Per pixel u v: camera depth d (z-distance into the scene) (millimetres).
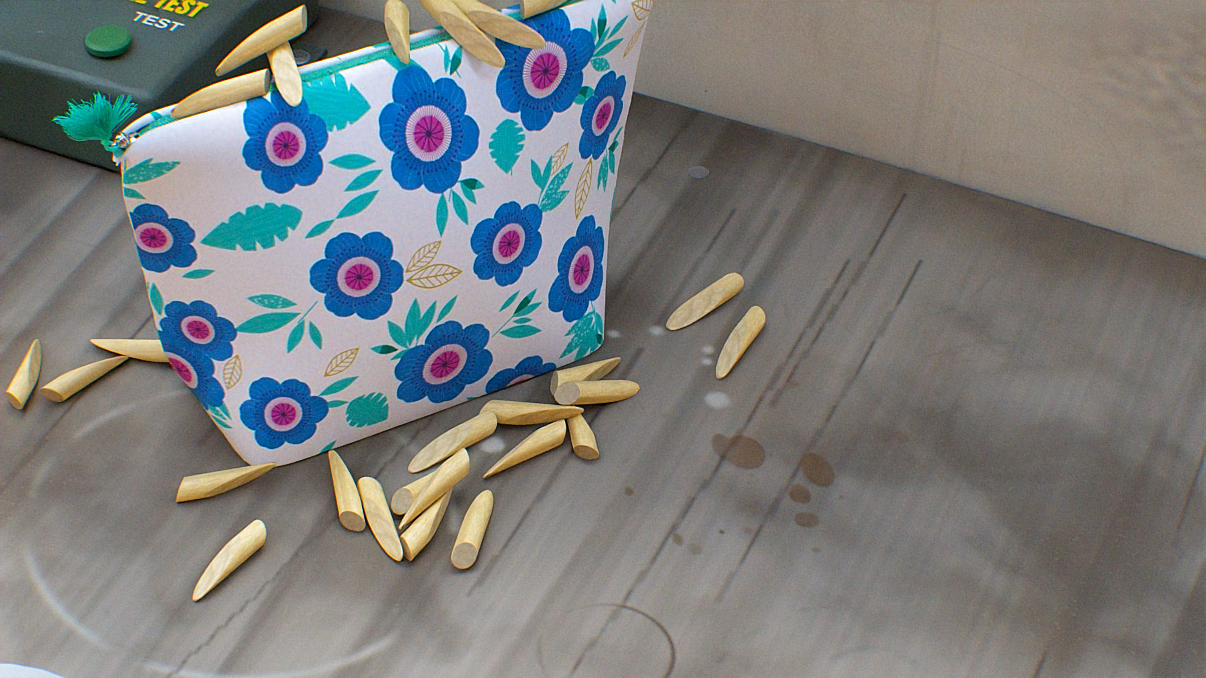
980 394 1037
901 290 1088
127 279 1068
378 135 928
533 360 1022
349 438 991
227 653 904
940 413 1026
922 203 1139
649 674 907
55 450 982
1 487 964
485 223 964
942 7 1097
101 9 1140
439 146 941
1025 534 973
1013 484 995
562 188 989
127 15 1136
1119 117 1094
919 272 1099
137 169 894
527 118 961
